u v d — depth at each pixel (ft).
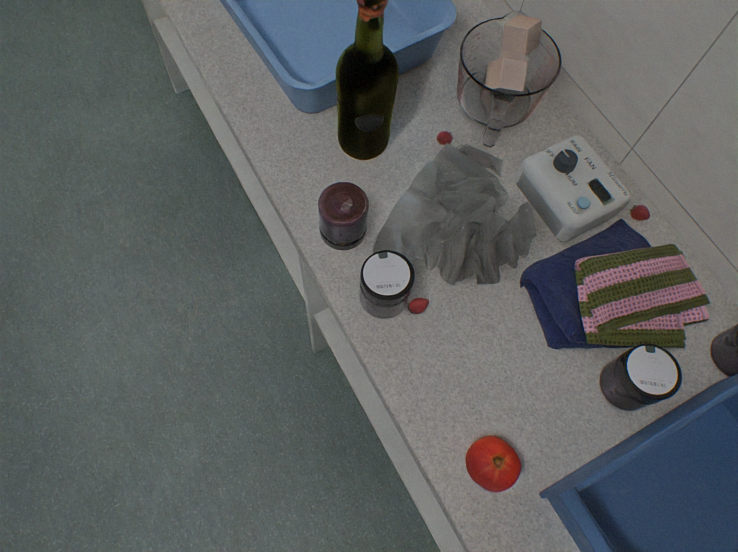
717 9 2.218
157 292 5.716
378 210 2.905
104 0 7.208
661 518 2.360
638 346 2.377
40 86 6.668
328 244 2.798
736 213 2.542
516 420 2.514
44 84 6.680
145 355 5.466
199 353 5.485
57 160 6.284
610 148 3.063
